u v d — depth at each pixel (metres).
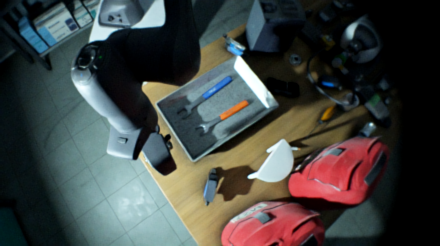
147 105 0.359
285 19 0.606
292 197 0.628
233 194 0.634
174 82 0.325
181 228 1.426
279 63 0.754
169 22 0.289
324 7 0.838
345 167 0.430
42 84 1.751
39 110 1.684
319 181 0.468
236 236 0.449
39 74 1.781
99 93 0.274
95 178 1.527
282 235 0.389
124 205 1.473
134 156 0.365
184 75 0.317
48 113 1.674
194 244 1.397
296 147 0.657
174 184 0.645
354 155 0.442
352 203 0.412
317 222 0.383
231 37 0.788
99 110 0.310
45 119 1.661
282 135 0.681
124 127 0.353
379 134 0.675
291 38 0.678
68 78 1.759
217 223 0.613
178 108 0.697
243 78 0.734
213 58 0.763
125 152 0.366
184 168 0.658
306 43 0.780
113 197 1.489
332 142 0.671
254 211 0.541
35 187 1.513
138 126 0.360
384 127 0.682
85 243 1.405
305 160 0.630
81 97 1.705
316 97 0.716
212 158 0.665
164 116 0.661
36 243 1.402
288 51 0.769
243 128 0.642
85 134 1.619
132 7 0.791
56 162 1.563
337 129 0.683
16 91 1.743
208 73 0.700
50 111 1.679
